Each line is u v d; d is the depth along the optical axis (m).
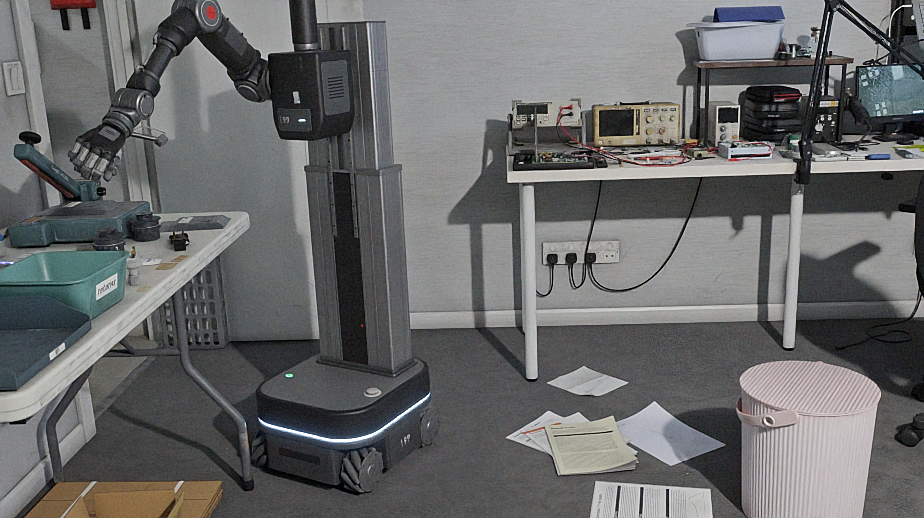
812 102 2.771
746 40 3.115
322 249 2.578
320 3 3.236
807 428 2.046
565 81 3.401
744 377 2.229
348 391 2.470
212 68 3.311
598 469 2.478
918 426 2.527
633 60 3.371
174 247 2.010
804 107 3.224
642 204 3.512
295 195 3.424
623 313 3.618
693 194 3.494
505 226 3.556
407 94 3.436
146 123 3.417
